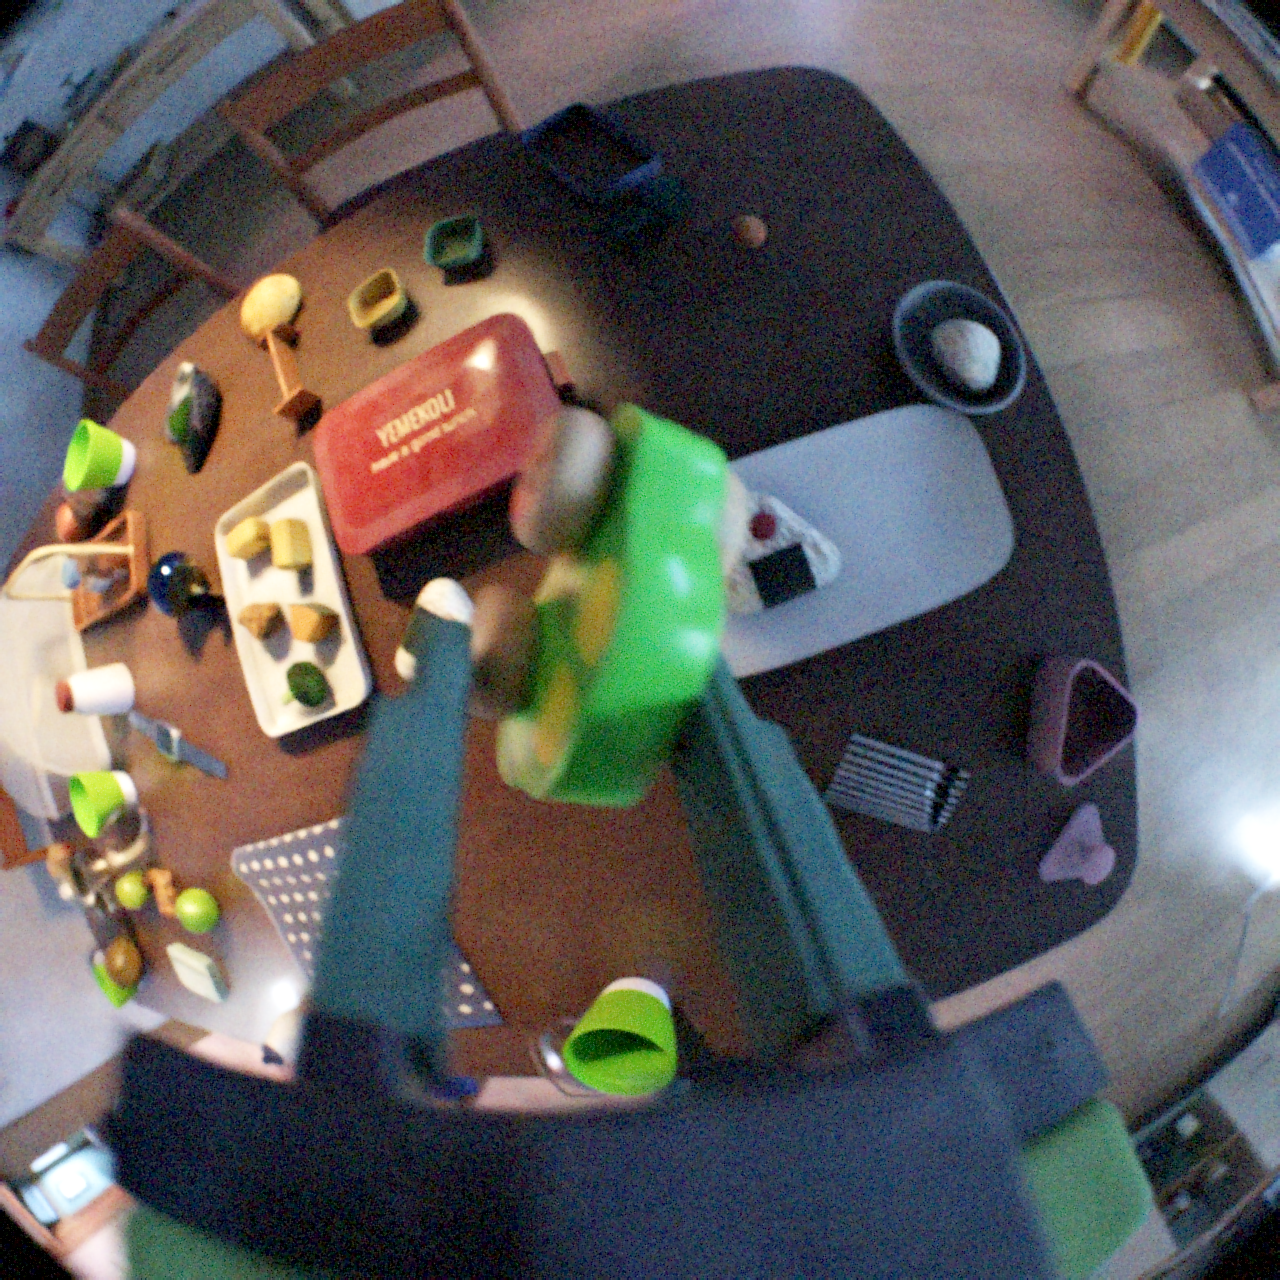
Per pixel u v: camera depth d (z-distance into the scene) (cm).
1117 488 99.2
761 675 39.3
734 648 38.3
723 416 39.1
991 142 97.8
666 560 11.5
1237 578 92.4
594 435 12.3
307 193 67.6
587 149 39.8
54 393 123.8
